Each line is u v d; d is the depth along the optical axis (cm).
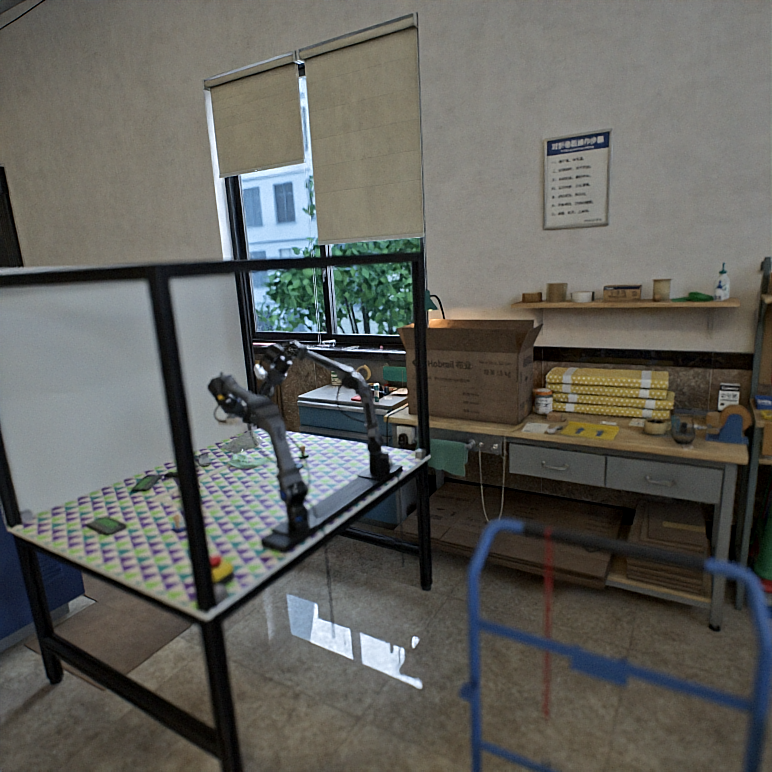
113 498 223.4
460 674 211.8
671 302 244.6
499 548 261.3
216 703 155.3
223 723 154.5
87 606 268.8
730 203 241.9
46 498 215.2
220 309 282.4
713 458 209.8
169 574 164.9
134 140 424.6
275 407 184.9
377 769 174.4
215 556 158.4
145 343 247.1
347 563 294.3
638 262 265.8
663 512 261.6
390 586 271.4
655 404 250.7
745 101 231.2
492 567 282.7
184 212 414.9
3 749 189.9
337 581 278.3
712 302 235.4
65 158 473.2
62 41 440.7
